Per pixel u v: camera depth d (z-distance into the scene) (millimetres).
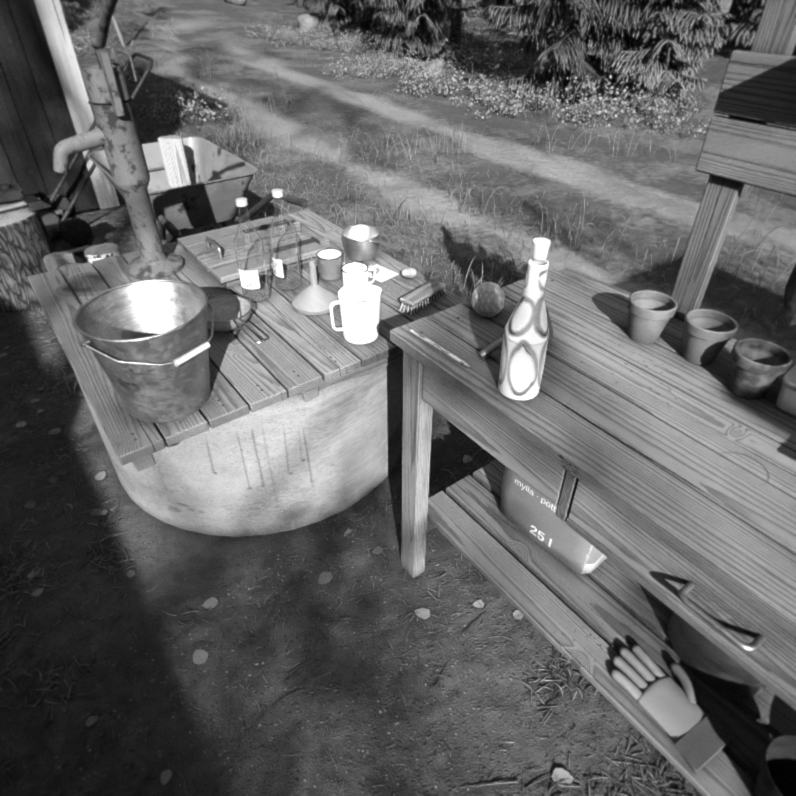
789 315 1016
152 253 1984
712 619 784
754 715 1164
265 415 1531
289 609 1600
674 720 1126
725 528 800
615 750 1315
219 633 1541
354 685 1437
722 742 1092
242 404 1429
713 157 1060
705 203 1122
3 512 1875
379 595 1637
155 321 1450
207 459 1598
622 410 1006
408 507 1524
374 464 1895
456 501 1627
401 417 1977
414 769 1287
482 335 1204
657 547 863
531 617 1328
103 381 1505
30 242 2835
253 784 1263
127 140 1754
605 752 1312
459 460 2073
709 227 1132
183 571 1698
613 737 1337
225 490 1672
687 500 840
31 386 2431
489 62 9614
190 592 1644
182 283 1393
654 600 1362
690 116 6024
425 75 7587
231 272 1912
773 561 756
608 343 1179
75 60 3591
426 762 1298
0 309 2929
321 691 1424
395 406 1882
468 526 1538
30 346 2670
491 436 1110
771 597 714
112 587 1657
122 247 3572
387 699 1406
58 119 3713
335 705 1397
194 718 1372
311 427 1612
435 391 1216
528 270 908
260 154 5191
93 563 1724
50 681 1437
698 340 1082
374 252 2092
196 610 1598
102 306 1355
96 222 3913
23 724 1366
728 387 1053
